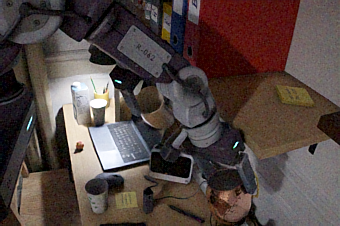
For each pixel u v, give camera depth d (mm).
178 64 429
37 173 1494
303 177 763
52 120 1482
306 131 538
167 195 1068
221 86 680
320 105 634
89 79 1565
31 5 299
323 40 653
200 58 675
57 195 1378
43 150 1579
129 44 382
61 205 1327
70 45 1443
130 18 372
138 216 974
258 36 704
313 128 549
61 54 1430
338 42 613
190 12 664
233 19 653
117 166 1164
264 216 967
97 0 338
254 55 730
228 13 641
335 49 624
